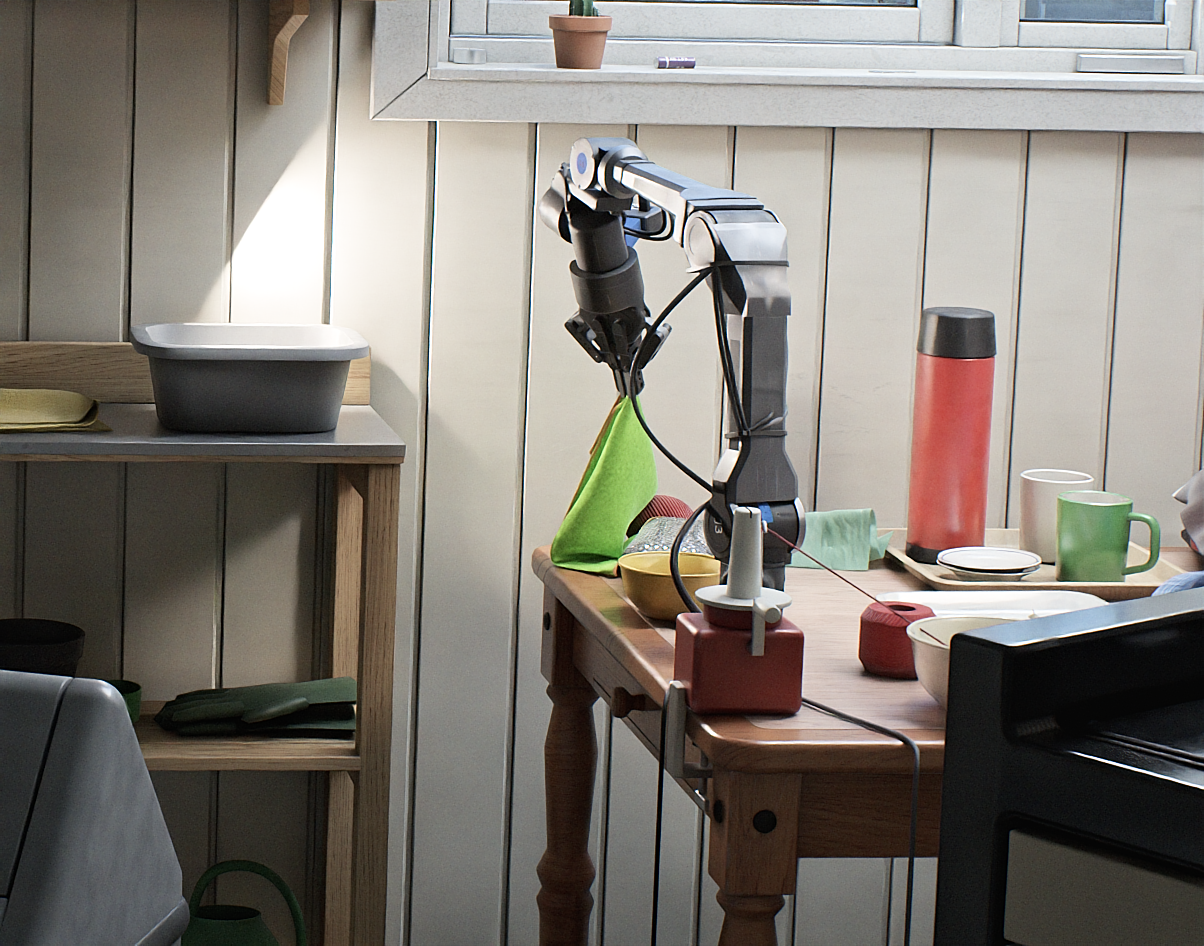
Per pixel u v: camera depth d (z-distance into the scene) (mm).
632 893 3994
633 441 3664
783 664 3019
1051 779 1996
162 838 2684
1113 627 2078
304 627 3915
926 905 4028
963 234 3916
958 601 3467
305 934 3816
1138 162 3922
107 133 3815
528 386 3898
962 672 2045
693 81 3846
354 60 3827
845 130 3887
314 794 3949
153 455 3586
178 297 3848
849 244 3906
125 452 3582
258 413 3649
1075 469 3967
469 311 3879
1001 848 2033
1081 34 4023
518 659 3942
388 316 3872
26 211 3824
